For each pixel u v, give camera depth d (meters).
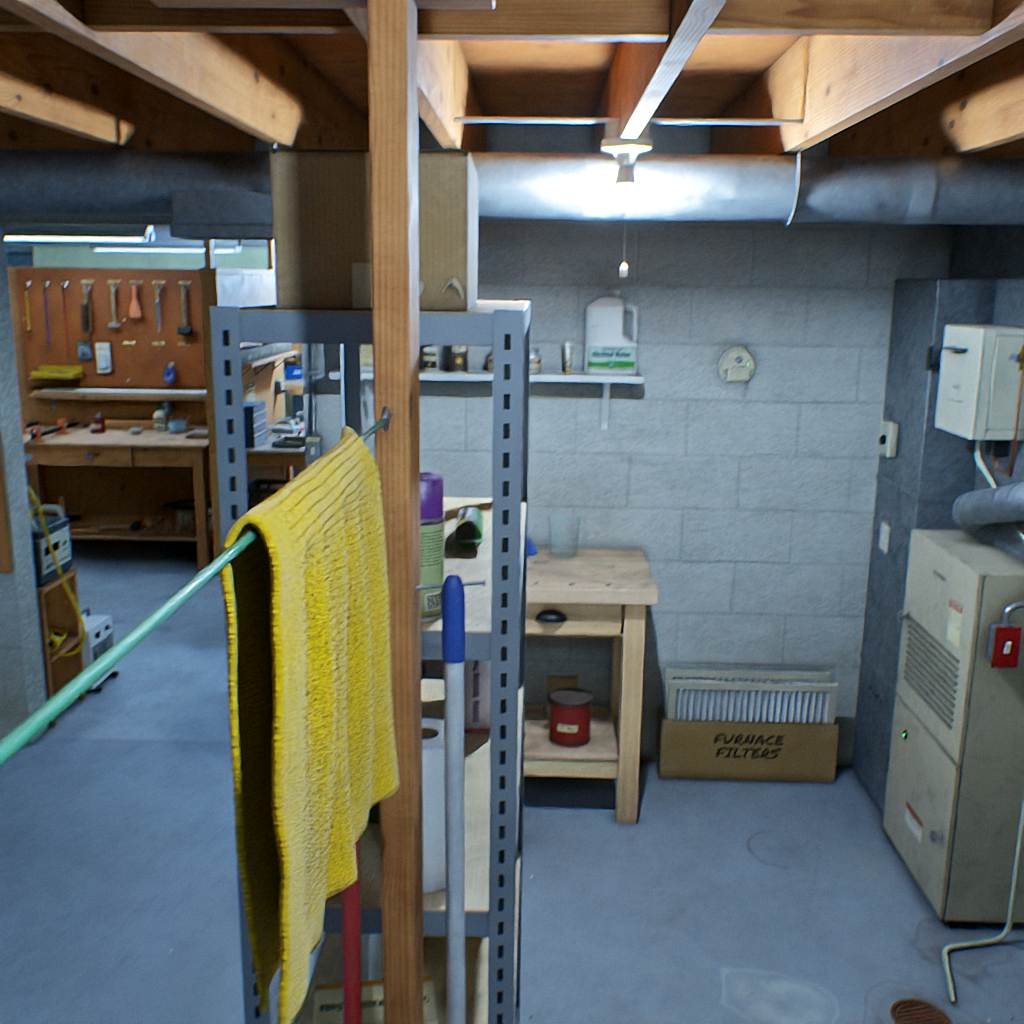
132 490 7.346
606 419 3.811
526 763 3.616
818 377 3.767
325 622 0.648
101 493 7.358
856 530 3.884
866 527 3.880
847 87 1.973
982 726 2.909
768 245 3.673
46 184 2.481
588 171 2.436
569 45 2.456
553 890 3.224
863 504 3.862
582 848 3.466
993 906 3.028
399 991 1.224
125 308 7.048
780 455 3.832
